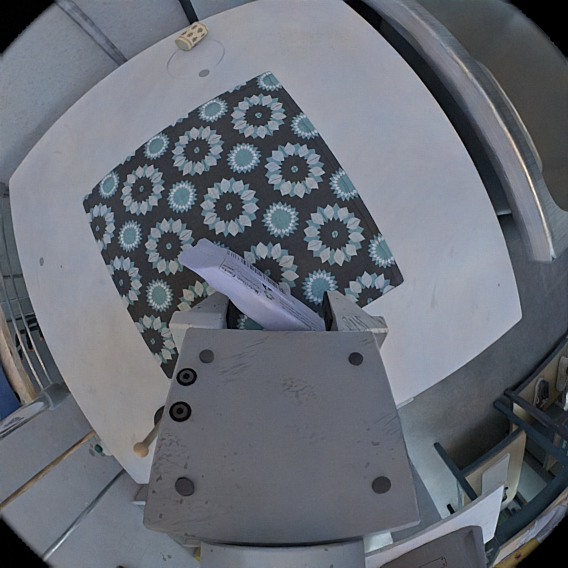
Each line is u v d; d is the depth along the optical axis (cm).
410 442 116.0
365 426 7.9
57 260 24.8
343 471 6.7
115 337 25.4
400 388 24.9
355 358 10.1
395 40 25.0
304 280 24.0
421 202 22.9
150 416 26.3
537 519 30.2
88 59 20.9
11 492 34.7
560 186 24.9
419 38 18.1
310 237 23.6
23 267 25.2
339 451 7.2
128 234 24.1
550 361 98.7
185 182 23.4
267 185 23.2
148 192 23.6
